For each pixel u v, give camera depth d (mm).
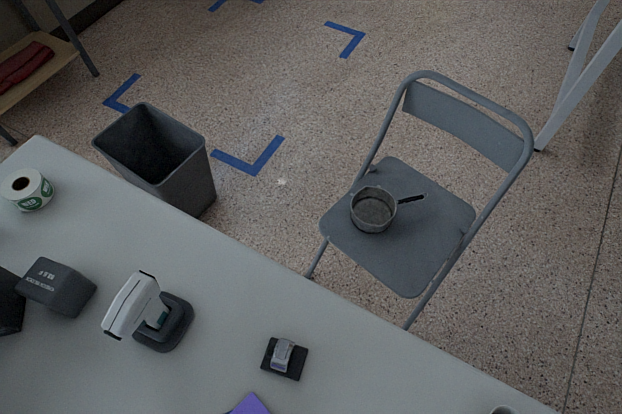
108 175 944
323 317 767
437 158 1878
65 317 772
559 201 1751
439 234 1171
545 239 1658
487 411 681
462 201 1227
